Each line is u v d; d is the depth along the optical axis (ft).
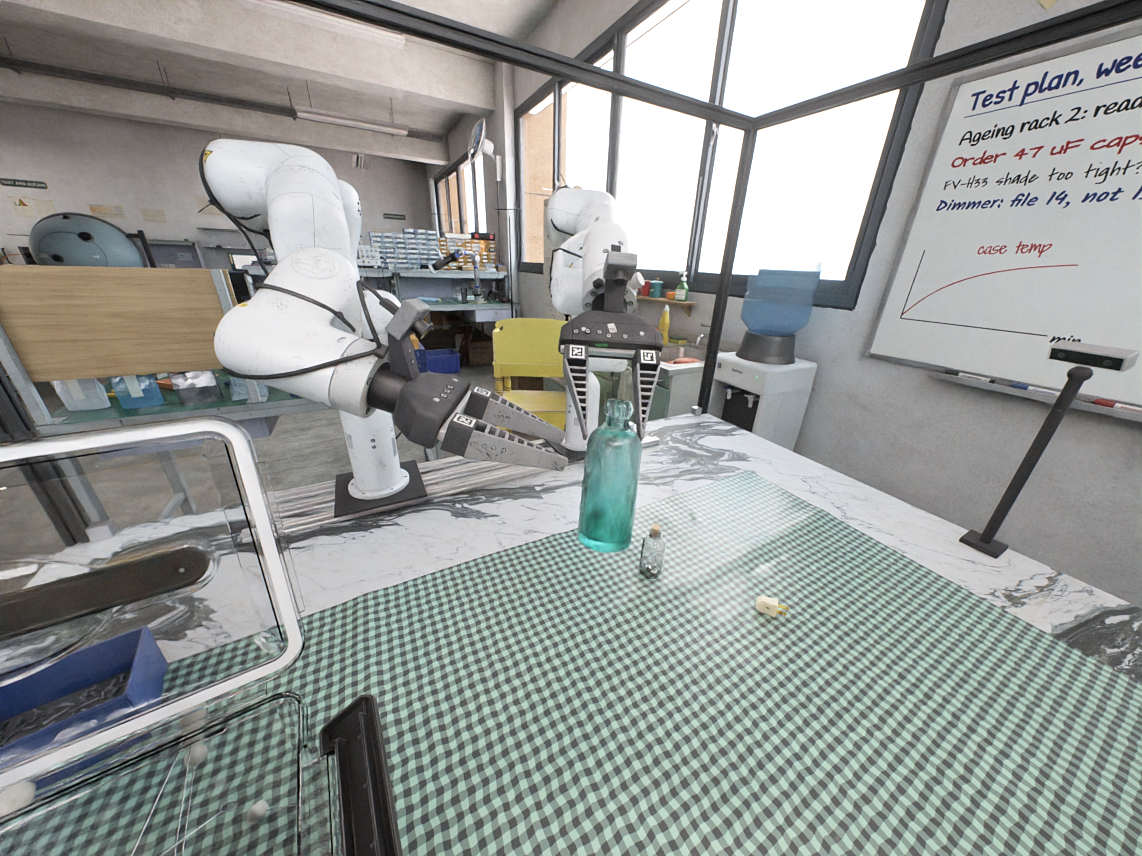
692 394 6.105
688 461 3.592
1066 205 3.422
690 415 4.699
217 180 1.532
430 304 13.137
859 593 2.188
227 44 10.379
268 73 14.754
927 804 1.327
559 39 10.150
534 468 3.240
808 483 3.304
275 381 1.142
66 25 9.509
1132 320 3.219
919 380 4.578
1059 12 3.324
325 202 1.530
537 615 1.971
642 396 1.502
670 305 8.065
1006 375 3.910
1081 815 1.313
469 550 2.394
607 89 2.911
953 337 4.218
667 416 6.009
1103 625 2.052
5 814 0.783
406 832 1.212
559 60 2.638
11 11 9.016
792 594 2.160
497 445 1.178
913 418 4.688
